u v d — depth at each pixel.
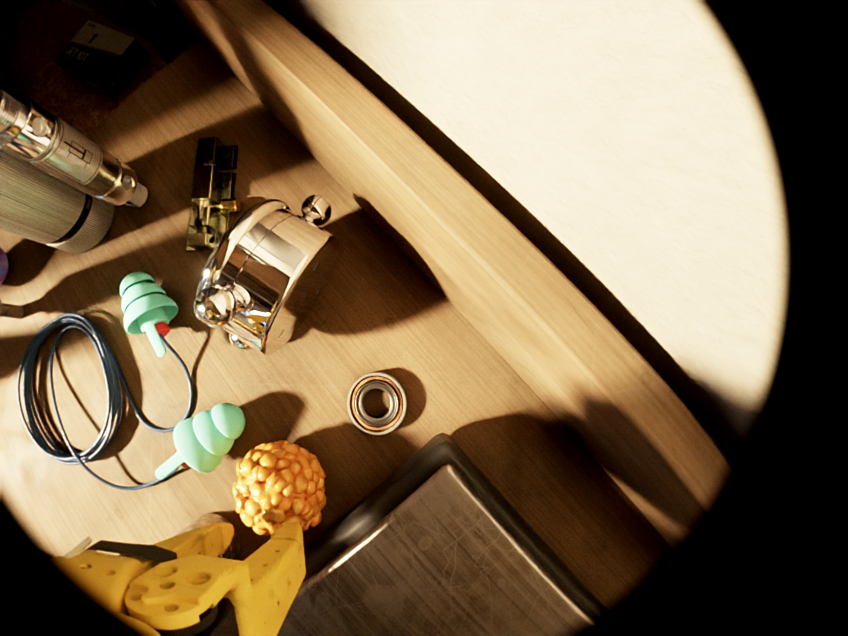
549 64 0.078
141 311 0.192
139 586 0.069
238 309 0.153
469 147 0.132
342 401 0.200
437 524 0.145
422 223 0.139
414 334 0.203
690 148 0.062
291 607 0.143
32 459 0.210
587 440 0.163
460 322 0.202
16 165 0.167
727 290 0.075
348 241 0.219
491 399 0.192
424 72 0.121
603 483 0.175
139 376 0.215
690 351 0.102
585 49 0.067
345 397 0.200
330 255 0.183
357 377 0.201
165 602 0.065
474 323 0.191
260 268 0.151
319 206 0.192
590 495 0.175
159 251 0.232
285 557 0.109
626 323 0.124
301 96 0.151
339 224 0.222
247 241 0.154
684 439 0.099
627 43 0.059
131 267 0.231
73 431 0.212
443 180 0.126
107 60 0.348
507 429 0.187
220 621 0.069
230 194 0.232
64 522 0.199
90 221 0.223
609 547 0.167
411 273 0.211
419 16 0.101
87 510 0.200
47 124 0.157
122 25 0.258
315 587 0.144
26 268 0.242
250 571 0.099
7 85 0.390
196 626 0.063
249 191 0.234
